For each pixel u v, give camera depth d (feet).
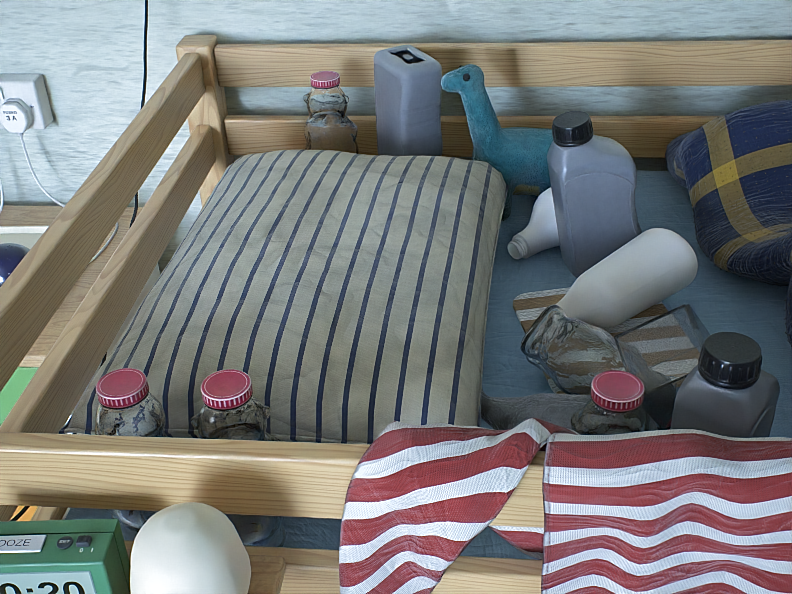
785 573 2.465
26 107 5.498
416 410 3.173
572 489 2.416
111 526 2.510
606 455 2.434
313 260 3.657
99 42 5.421
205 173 5.245
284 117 5.370
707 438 2.448
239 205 4.095
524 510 2.545
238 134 5.414
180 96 4.817
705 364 2.713
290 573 2.763
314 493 2.586
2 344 3.146
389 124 4.850
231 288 3.528
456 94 5.381
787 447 2.431
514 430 2.480
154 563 2.286
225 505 2.642
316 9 5.202
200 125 5.322
